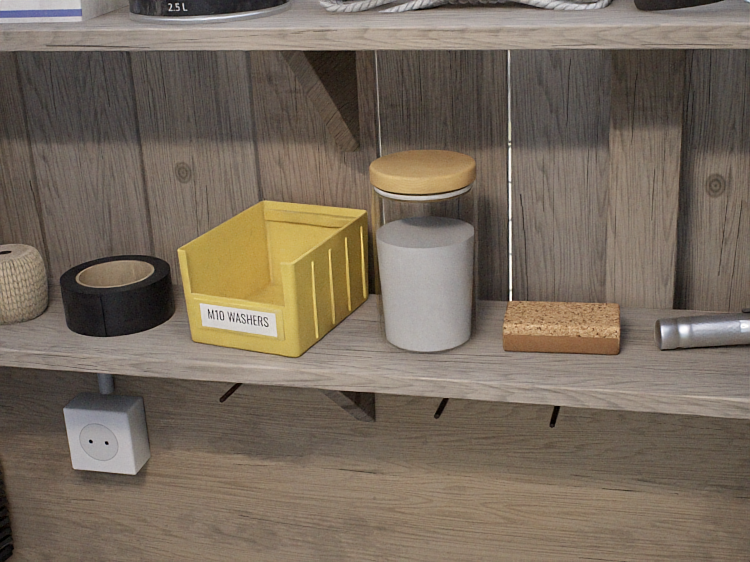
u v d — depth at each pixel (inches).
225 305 43.42
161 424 54.19
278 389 51.88
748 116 45.33
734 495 48.24
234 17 39.39
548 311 43.34
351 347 43.85
